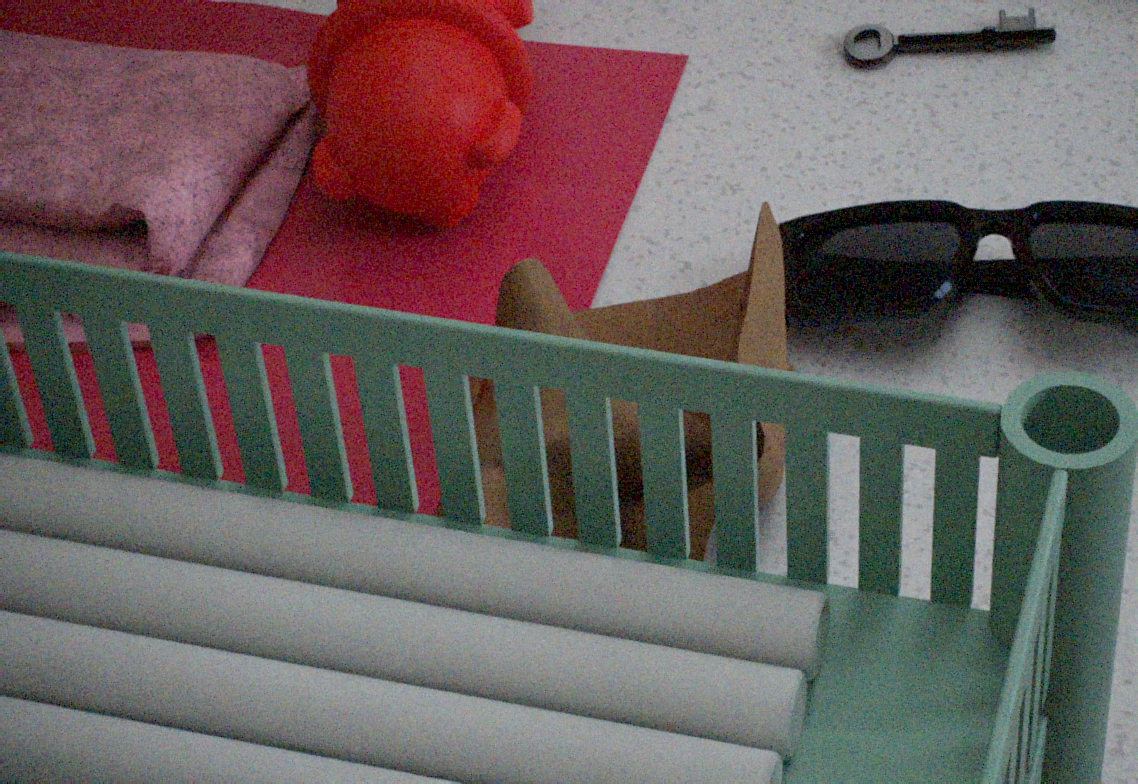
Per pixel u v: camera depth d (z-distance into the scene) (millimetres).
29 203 916
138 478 614
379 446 613
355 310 586
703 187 963
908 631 596
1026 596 521
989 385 887
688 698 564
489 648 574
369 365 596
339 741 564
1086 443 571
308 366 601
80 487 611
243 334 599
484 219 954
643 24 1032
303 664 585
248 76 962
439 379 593
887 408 564
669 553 613
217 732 572
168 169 911
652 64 1013
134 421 629
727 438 582
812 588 606
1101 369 890
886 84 1000
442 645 576
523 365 583
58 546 599
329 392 605
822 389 565
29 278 605
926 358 897
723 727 563
